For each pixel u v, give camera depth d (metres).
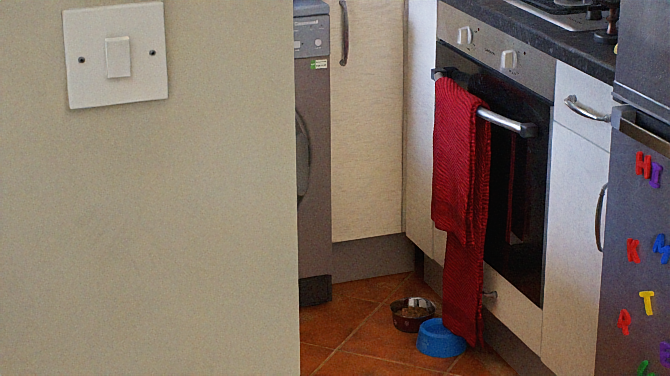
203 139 1.175
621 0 2.349
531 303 3.017
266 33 1.162
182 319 1.228
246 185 1.205
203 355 1.249
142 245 1.189
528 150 2.917
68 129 1.129
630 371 2.488
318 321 3.536
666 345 2.342
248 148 1.193
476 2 3.035
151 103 1.147
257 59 1.167
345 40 3.415
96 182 1.154
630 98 2.358
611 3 2.633
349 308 3.608
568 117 2.734
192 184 1.186
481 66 3.095
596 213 2.601
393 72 3.535
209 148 1.180
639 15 2.301
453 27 3.216
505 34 2.958
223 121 1.176
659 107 2.274
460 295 3.273
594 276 2.718
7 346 1.177
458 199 3.101
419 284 3.748
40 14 1.088
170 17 1.127
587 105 2.654
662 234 2.316
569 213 2.784
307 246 3.526
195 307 1.229
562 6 2.967
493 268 3.170
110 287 1.192
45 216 1.148
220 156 1.186
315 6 3.300
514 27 2.865
